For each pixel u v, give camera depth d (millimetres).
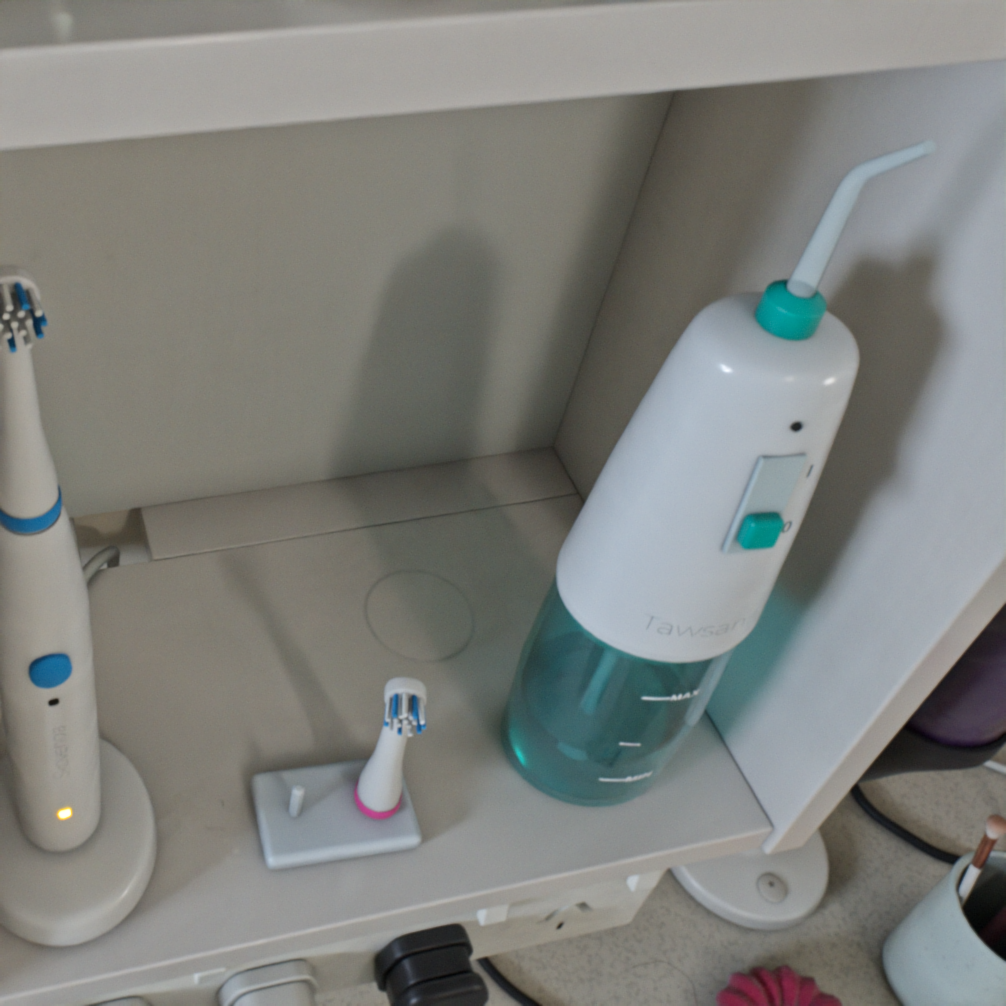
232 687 465
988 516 320
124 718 453
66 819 378
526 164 444
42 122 167
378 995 671
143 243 430
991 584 327
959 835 753
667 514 331
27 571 295
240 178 419
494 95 181
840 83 354
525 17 173
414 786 437
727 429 308
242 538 519
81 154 398
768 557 338
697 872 714
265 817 419
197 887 407
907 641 355
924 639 348
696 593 343
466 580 507
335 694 464
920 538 345
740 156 404
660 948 696
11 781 414
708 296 431
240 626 486
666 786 441
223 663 473
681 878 719
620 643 364
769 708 425
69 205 411
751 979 661
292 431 517
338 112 177
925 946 649
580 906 495
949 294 324
